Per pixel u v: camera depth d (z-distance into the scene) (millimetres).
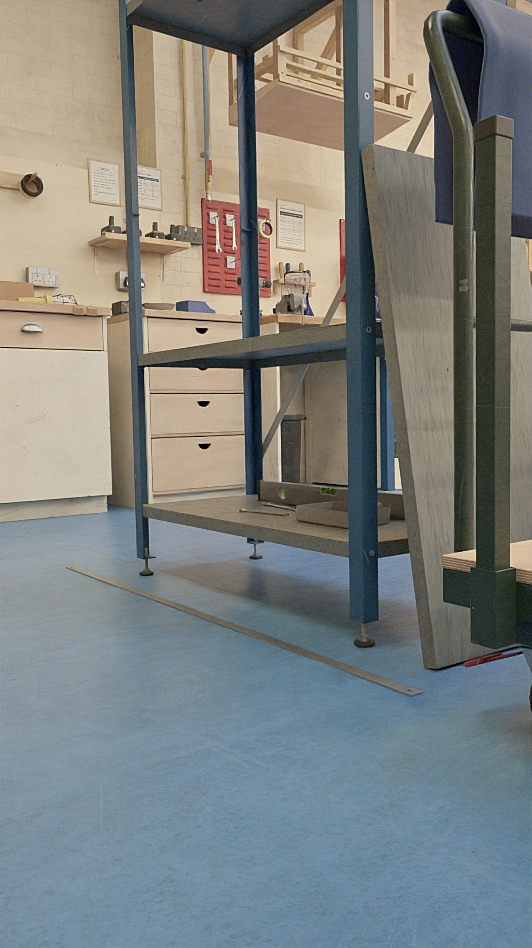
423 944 655
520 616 989
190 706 1194
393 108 4437
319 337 1522
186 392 3740
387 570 2180
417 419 1368
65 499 3513
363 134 1407
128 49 2107
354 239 1422
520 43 1181
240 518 1853
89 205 4031
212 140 4773
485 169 952
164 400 3673
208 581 2083
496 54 1136
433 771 965
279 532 1661
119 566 2316
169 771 979
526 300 1580
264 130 4469
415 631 1574
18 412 3315
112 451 3934
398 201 1401
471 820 849
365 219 1419
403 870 760
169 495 3756
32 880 756
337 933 671
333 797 905
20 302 3274
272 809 880
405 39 5640
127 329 3728
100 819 866
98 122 4355
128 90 2074
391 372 1373
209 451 3825
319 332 1521
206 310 3935
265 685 1279
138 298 2155
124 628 1639
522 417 1532
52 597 1935
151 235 4068
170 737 1081
